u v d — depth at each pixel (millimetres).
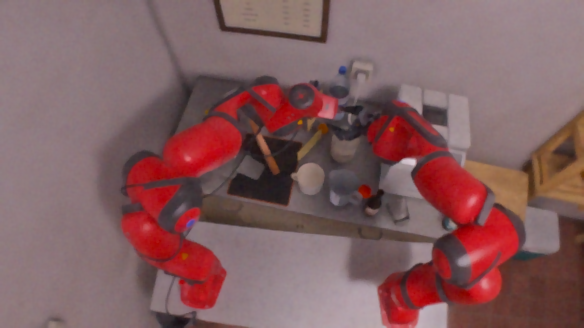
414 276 870
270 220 1666
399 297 876
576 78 1072
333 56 1361
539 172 1525
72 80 961
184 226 686
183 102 1807
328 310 1203
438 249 624
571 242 2097
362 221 1339
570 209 2056
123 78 1233
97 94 1100
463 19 1029
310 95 859
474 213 615
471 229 615
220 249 1313
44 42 807
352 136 1071
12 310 814
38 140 866
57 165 966
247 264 1285
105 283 1326
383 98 1533
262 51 1425
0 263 766
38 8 750
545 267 2040
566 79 1096
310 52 1370
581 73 1041
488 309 1956
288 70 1506
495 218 617
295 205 1377
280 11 1192
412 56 1253
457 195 624
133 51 1256
